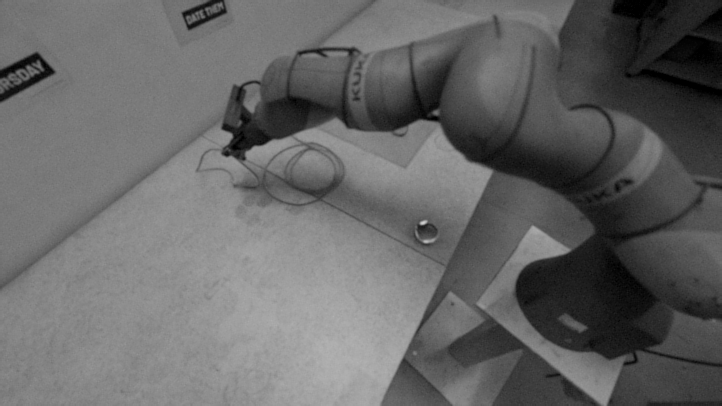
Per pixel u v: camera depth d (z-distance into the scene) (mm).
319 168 989
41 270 783
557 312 693
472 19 1561
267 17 1084
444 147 1051
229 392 642
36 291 753
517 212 1988
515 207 2010
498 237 1883
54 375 654
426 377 1444
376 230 865
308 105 603
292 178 964
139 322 717
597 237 621
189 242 834
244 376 659
